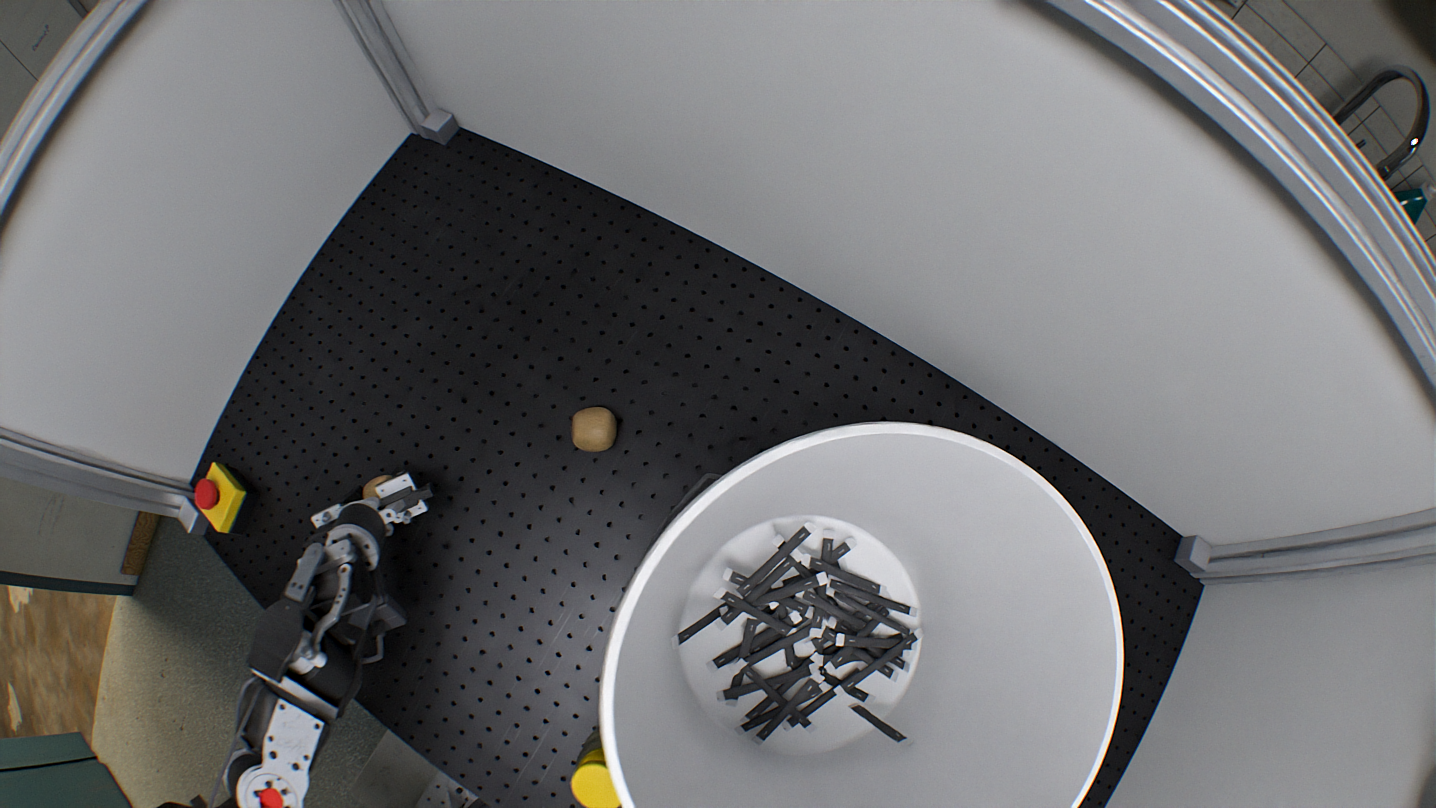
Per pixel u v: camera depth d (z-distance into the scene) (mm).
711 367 700
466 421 683
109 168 333
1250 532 532
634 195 726
